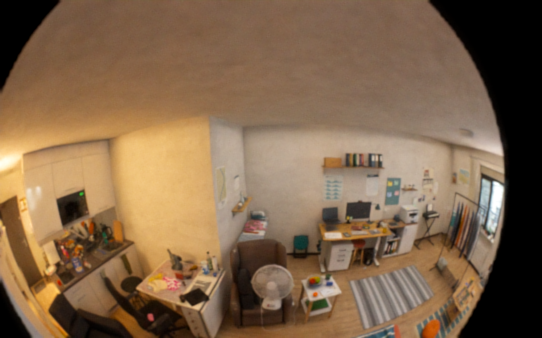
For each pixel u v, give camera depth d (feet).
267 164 11.643
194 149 6.934
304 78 2.926
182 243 7.960
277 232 12.384
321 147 10.701
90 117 3.225
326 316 6.457
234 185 9.741
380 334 2.845
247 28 1.372
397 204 9.989
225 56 2.050
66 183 5.211
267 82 3.263
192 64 2.170
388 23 0.633
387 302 5.714
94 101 2.375
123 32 0.914
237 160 10.348
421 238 9.667
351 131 10.030
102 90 2.076
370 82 2.474
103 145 7.567
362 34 1.079
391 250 9.346
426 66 0.917
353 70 2.160
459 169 6.137
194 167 7.078
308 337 5.454
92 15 0.374
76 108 2.233
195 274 7.159
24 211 4.574
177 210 7.645
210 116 6.702
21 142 1.443
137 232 8.571
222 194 7.998
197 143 6.861
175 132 6.970
